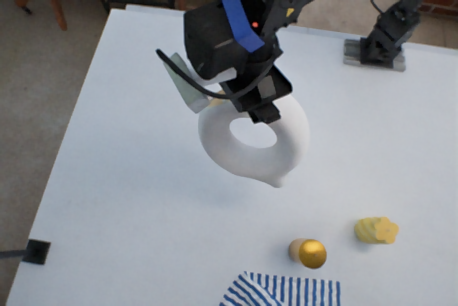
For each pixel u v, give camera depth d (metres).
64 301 0.657
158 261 0.692
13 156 1.509
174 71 0.333
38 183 1.464
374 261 0.700
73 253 0.693
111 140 0.792
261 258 0.698
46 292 0.663
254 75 0.362
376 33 0.793
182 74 0.304
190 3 1.875
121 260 0.690
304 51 0.902
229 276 0.684
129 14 0.939
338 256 0.703
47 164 1.498
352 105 0.842
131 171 0.764
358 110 0.837
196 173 0.766
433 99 0.854
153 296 0.666
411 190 0.761
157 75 0.864
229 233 0.717
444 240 0.719
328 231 0.722
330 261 0.699
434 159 0.791
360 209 0.742
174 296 0.667
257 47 0.301
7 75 1.673
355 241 0.715
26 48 1.738
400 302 0.670
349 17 1.861
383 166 0.782
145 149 0.785
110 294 0.665
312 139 0.804
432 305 0.668
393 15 0.703
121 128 0.805
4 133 1.551
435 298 0.673
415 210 0.743
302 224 0.727
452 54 0.915
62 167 0.764
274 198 0.748
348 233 0.721
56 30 1.787
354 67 0.886
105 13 1.837
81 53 1.732
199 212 0.732
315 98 0.847
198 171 0.768
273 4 0.248
